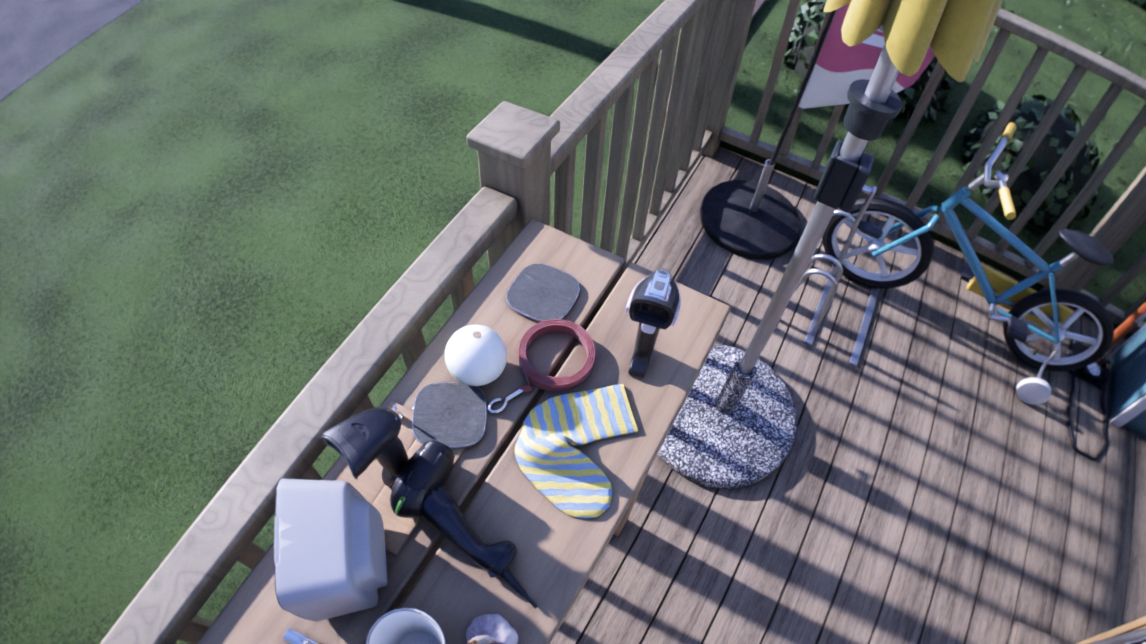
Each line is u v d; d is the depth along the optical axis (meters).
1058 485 1.745
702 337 0.933
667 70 1.580
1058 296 1.754
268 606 0.703
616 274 1.004
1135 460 1.780
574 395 0.869
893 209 1.914
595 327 0.942
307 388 0.845
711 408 1.849
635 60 1.292
